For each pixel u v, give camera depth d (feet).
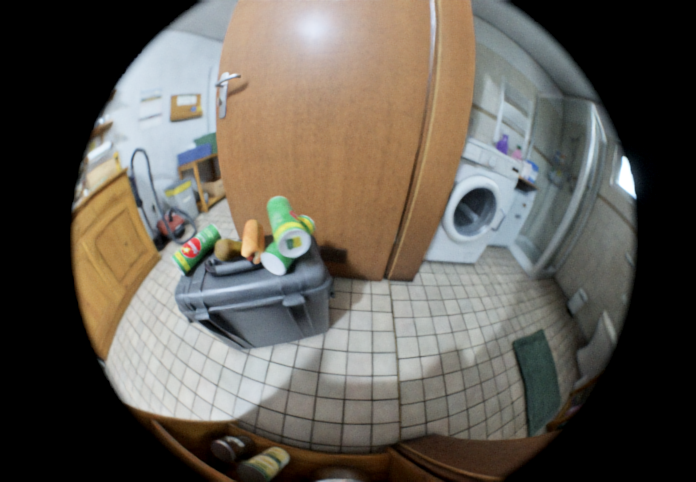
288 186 1.978
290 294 1.229
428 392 1.379
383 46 0.860
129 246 1.178
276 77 1.102
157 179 2.410
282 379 1.434
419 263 2.735
